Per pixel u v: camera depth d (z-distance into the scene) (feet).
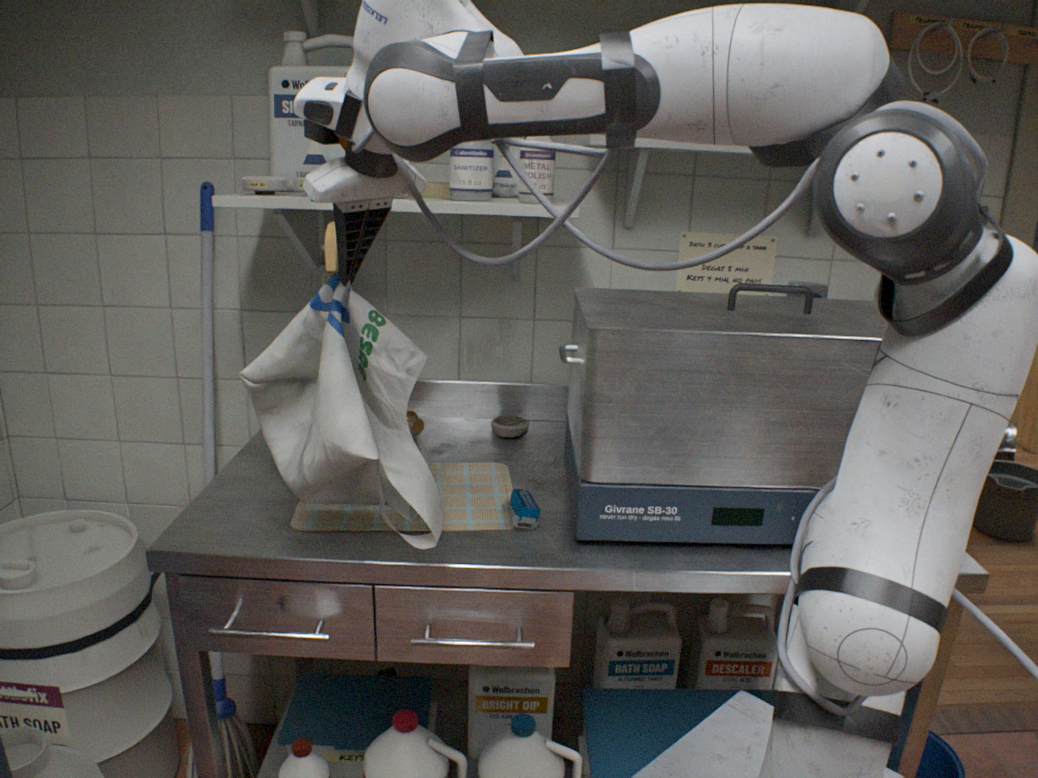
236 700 6.111
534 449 4.792
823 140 1.840
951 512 1.822
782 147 1.939
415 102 2.007
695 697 5.063
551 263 5.086
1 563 4.458
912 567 1.789
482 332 5.219
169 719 5.391
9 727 4.517
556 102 1.917
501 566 3.395
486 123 2.000
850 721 2.058
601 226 5.017
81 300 5.108
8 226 4.944
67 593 4.427
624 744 4.614
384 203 2.806
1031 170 4.874
